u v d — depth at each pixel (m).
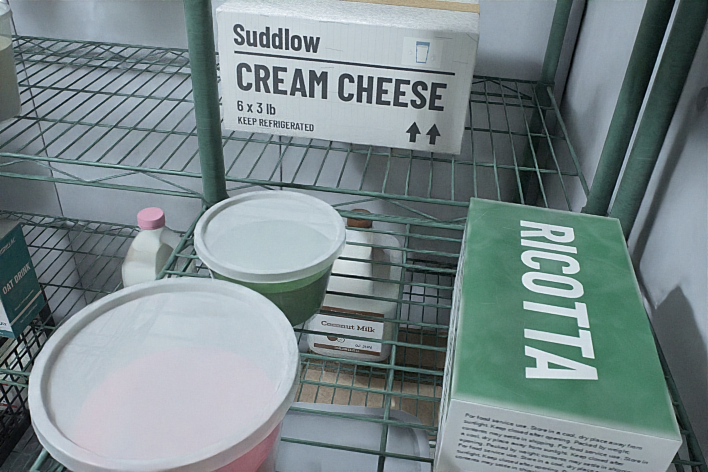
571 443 0.321
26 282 1.046
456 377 0.334
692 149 0.546
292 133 0.803
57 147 1.288
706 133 0.523
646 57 0.567
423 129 0.771
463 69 0.718
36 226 1.326
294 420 0.645
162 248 0.952
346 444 0.623
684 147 0.563
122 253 1.430
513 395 0.325
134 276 0.944
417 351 1.214
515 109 1.103
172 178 1.291
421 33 0.702
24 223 1.381
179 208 1.333
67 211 1.382
